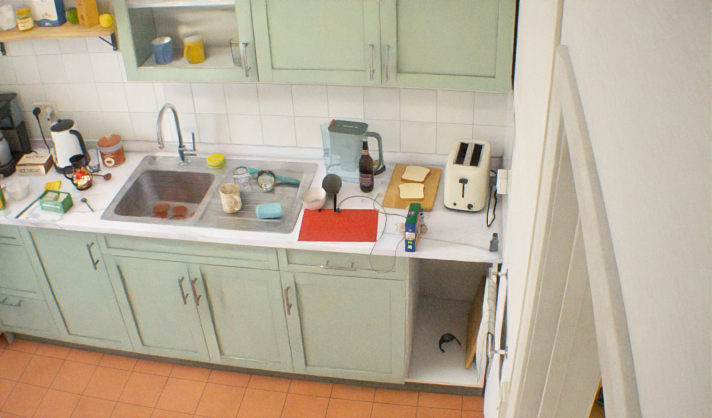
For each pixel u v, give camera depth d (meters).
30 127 3.291
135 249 2.864
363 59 2.505
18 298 3.195
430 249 2.587
